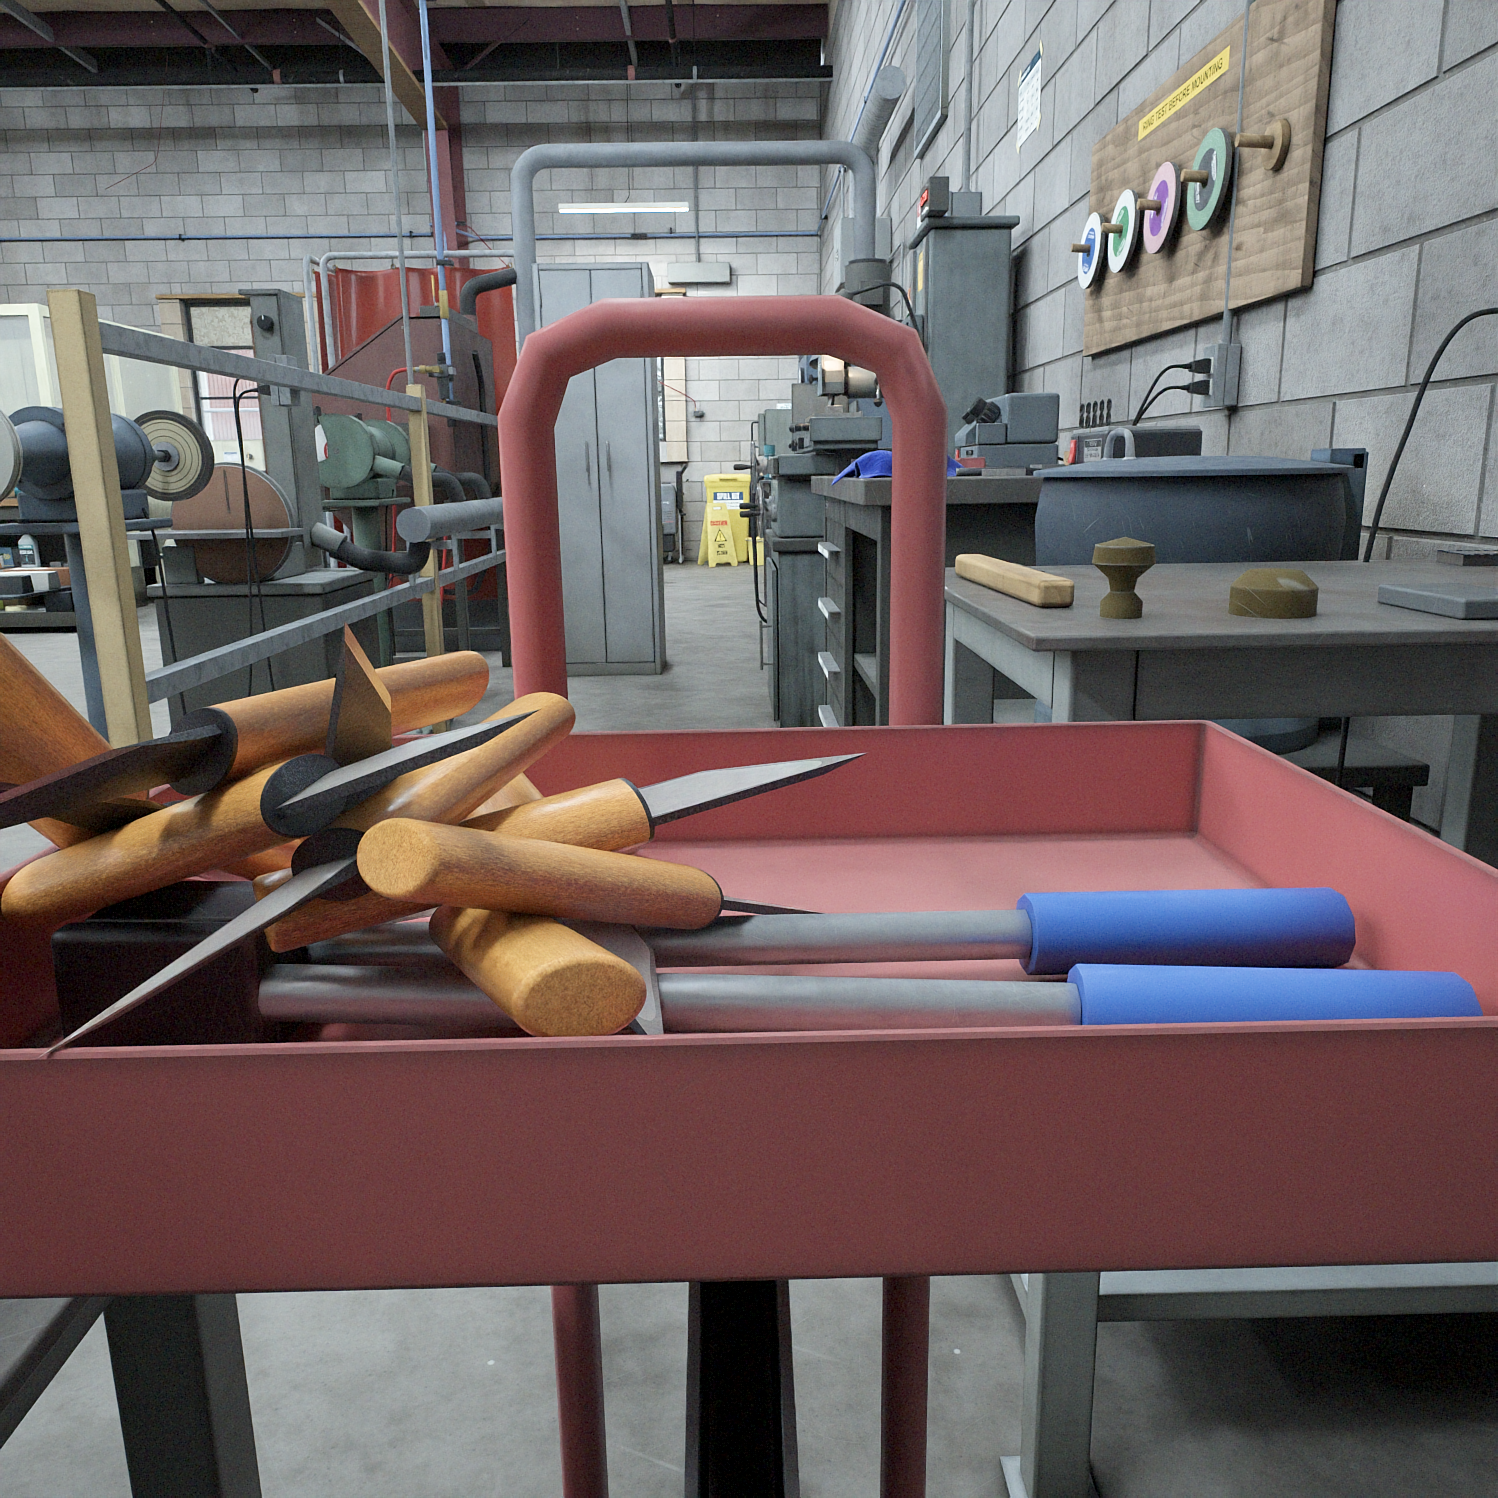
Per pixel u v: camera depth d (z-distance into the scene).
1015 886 0.500
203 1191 0.255
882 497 2.001
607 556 5.366
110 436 1.864
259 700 0.333
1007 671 1.088
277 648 2.547
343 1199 0.256
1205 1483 1.091
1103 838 0.561
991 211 4.331
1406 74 1.689
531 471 0.532
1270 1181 0.259
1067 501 1.631
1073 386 3.338
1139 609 0.923
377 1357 1.264
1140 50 2.753
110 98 11.486
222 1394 0.660
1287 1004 0.333
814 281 11.971
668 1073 0.251
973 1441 1.143
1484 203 1.522
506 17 10.658
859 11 8.256
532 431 0.529
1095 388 3.139
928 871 0.520
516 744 0.379
